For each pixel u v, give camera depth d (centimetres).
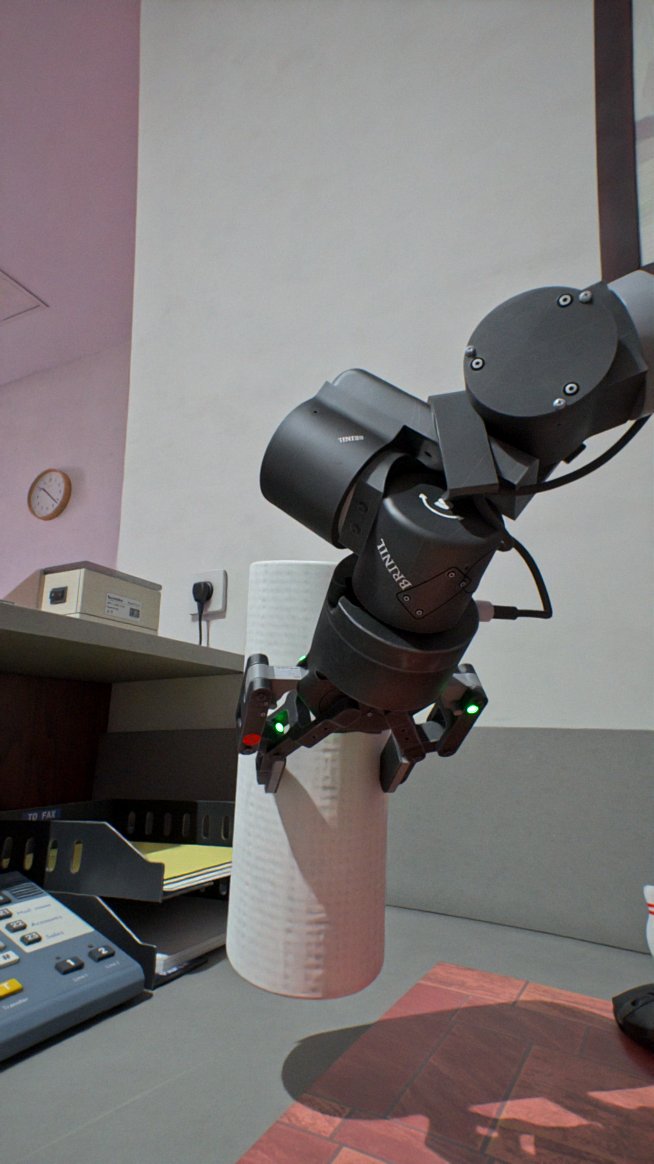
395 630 28.5
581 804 81.2
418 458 30.8
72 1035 52.2
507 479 26.0
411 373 109.9
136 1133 39.7
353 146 127.9
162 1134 39.5
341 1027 52.1
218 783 107.3
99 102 227.5
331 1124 39.8
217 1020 53.4
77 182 254.9
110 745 120.8
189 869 71.3
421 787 90.8
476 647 93.5
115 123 233.4
